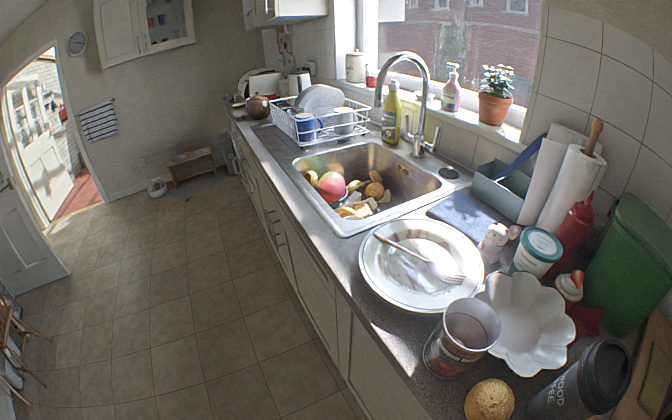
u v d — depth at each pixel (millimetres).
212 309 1367
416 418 397
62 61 1378
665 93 156
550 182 456
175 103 2323
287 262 1192
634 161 305
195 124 2553
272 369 1091
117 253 1723
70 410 613
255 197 1736
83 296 1327
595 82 341
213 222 2047
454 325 330
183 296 1431
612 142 350
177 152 2602
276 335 1247
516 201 531
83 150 1964
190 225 2019
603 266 294
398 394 446
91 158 2070
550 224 433
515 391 257
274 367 1100
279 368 1096
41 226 1925
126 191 2464
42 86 2000
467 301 292
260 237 1886
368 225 572
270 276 1582
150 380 961
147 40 1644
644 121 250
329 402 960
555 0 332
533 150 531
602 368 132
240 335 1239
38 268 1240
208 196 2385
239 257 1719
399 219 539
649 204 280
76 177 3127
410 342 349
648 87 205
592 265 327
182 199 2362
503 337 322
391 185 956
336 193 827
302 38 1561
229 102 1793
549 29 387
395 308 401
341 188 839
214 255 1734
